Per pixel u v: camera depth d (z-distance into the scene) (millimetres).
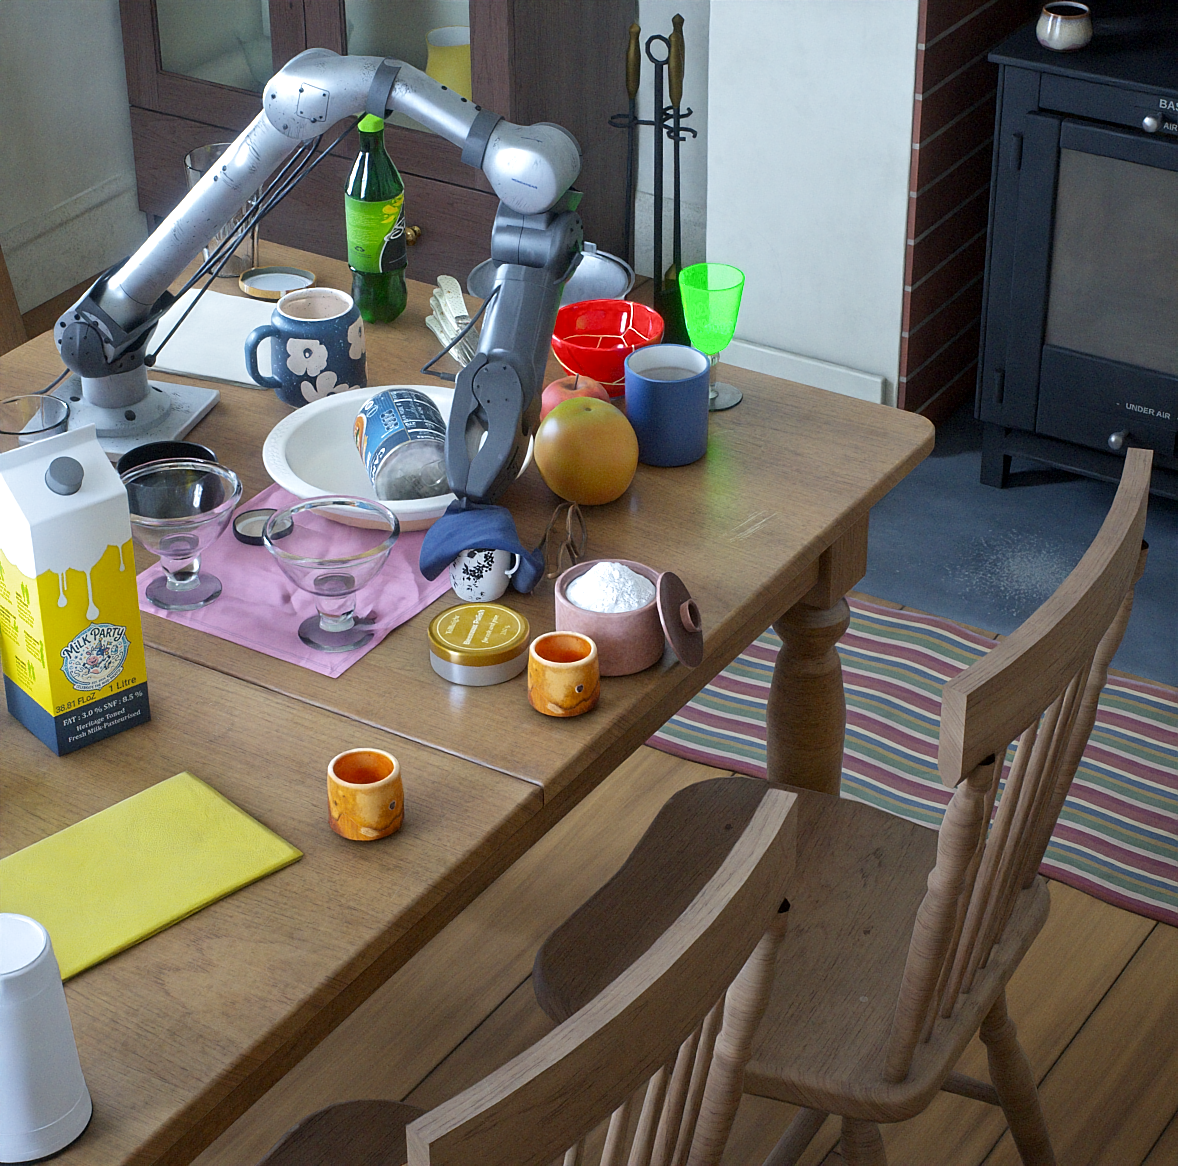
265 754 2334
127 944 2110
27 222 4787
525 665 2441
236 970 2090
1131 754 3650
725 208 4286
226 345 2985
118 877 2184
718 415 2848
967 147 4212
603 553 2613
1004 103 3938
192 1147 2087
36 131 4753
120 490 2261
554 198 2519
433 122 2534
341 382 2833
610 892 2672
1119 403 4026
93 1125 1946
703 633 2491
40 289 4846
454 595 2550
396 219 2970
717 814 2779
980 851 2332
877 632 3909
